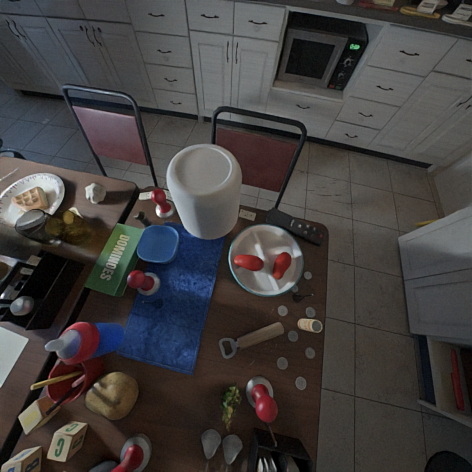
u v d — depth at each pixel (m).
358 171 1.617
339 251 1.300
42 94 1.933
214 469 0.320
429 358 0.988
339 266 1.255
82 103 1.927
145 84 1.535
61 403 0.306
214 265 0.475
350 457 0.852
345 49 1.114
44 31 1.310
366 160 1.678
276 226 0.501
